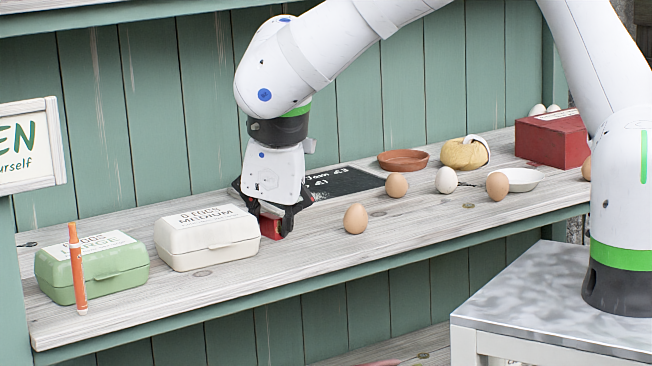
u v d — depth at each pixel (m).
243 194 1.799
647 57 2.649
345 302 2.353
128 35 1.954
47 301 1.596
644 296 1.443
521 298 1.533
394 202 1.975
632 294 1.448
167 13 1.754
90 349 1.547
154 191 2.049
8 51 1.844
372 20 1.450
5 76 1.851
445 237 1.822
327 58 1.483
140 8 1.727
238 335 2.223
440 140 2.397
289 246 1.773
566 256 1.685
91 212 1.990
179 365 2.163
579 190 1.987
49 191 1.938
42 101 1.382
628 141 1.410
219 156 2.108
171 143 2.046
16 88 1.866
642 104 1.567
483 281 2.561
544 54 2.500
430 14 2.306
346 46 1.477
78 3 1.641
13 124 1.376
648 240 1.424
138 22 1.958
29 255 1.798
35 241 1.867
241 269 1.681
